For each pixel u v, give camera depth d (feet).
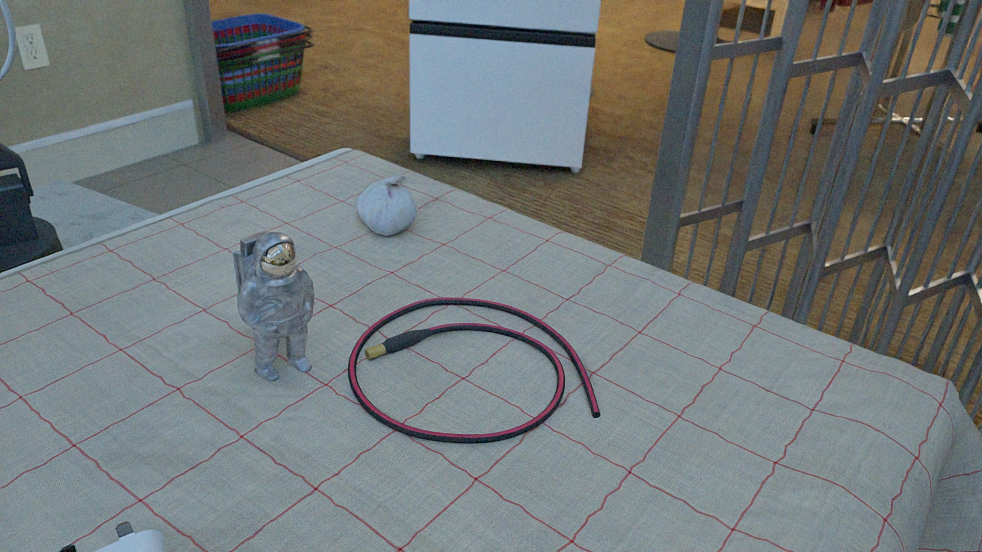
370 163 2.591
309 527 1.322
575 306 1.929
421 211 2.316
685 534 1.348
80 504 1.344
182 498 1.364
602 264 2.094
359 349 1.721
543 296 1.959
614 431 1.556
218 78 8.528
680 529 1.356
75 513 1.327
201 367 1.662
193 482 1.396
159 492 1.373
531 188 8.178
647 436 1.546
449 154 8.374
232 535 1.302
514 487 1.417
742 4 4.325
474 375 1.684
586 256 2.123
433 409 1.586
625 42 13.187
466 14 7.603
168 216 2.222
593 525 1.354
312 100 10.105
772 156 9.217
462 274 2.032
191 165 8.259
